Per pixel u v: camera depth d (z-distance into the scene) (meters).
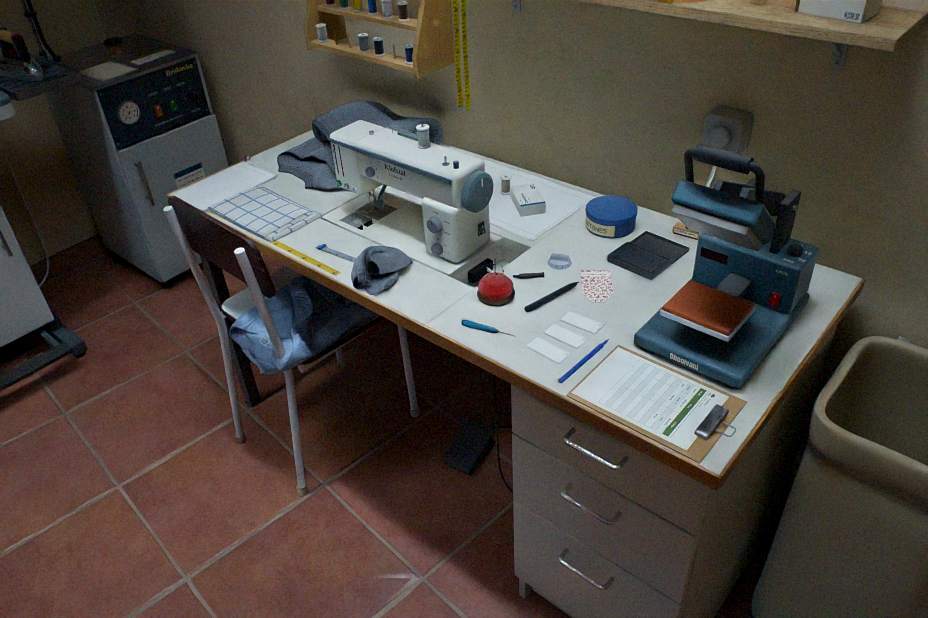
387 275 1.548
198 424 2.313
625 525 1.338
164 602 1.825
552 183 1.851
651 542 1.312
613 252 1.570
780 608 1.600
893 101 1.303
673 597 1.348
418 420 2.278
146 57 2.625
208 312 2.782
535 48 1.751
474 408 2.303
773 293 1.326
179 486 2.118
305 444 2.221
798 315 1.390
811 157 1.447
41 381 2.522
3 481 2.168
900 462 1.228
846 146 1.393
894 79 1.285
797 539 1.475
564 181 1.892
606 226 1.622
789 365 1.283
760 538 1.822
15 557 1.953
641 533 1.318
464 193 1.483
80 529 2.015
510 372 1.313
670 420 1.191
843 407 1.584
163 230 2.774
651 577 1.363
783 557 1.528
